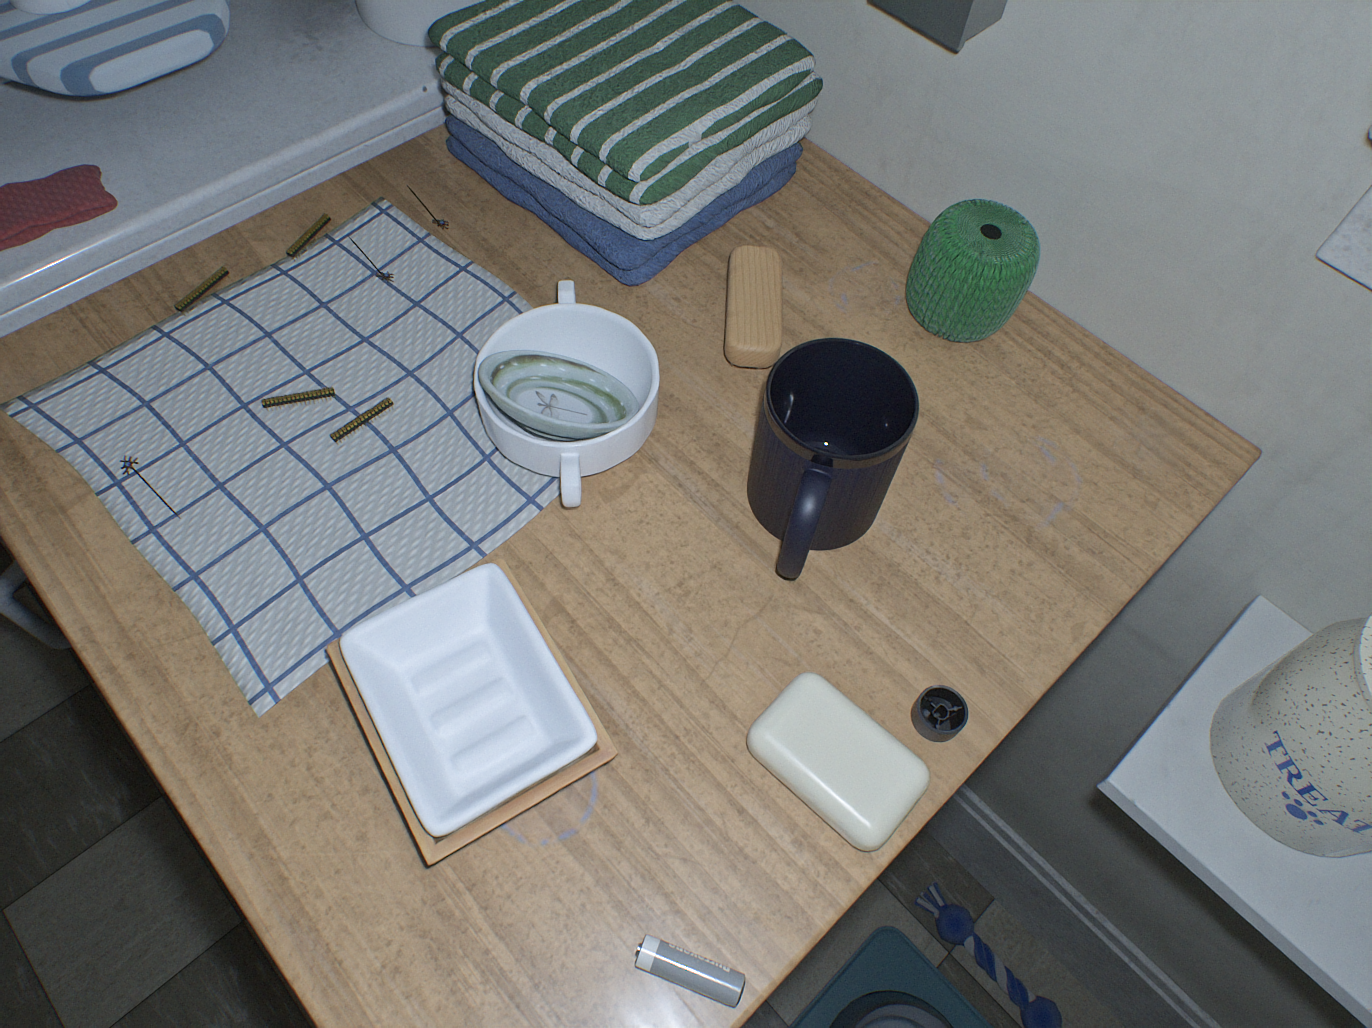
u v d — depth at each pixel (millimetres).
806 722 456
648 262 632
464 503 541
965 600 525
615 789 461
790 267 657
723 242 667
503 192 670
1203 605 711
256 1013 1191
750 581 525
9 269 609
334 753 464
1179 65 498
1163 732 605
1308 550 613
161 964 1215
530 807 454
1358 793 490
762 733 454
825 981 1240
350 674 448
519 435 512
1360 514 570
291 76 728
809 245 670
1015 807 1134
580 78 595
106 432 556
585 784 461
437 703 457
